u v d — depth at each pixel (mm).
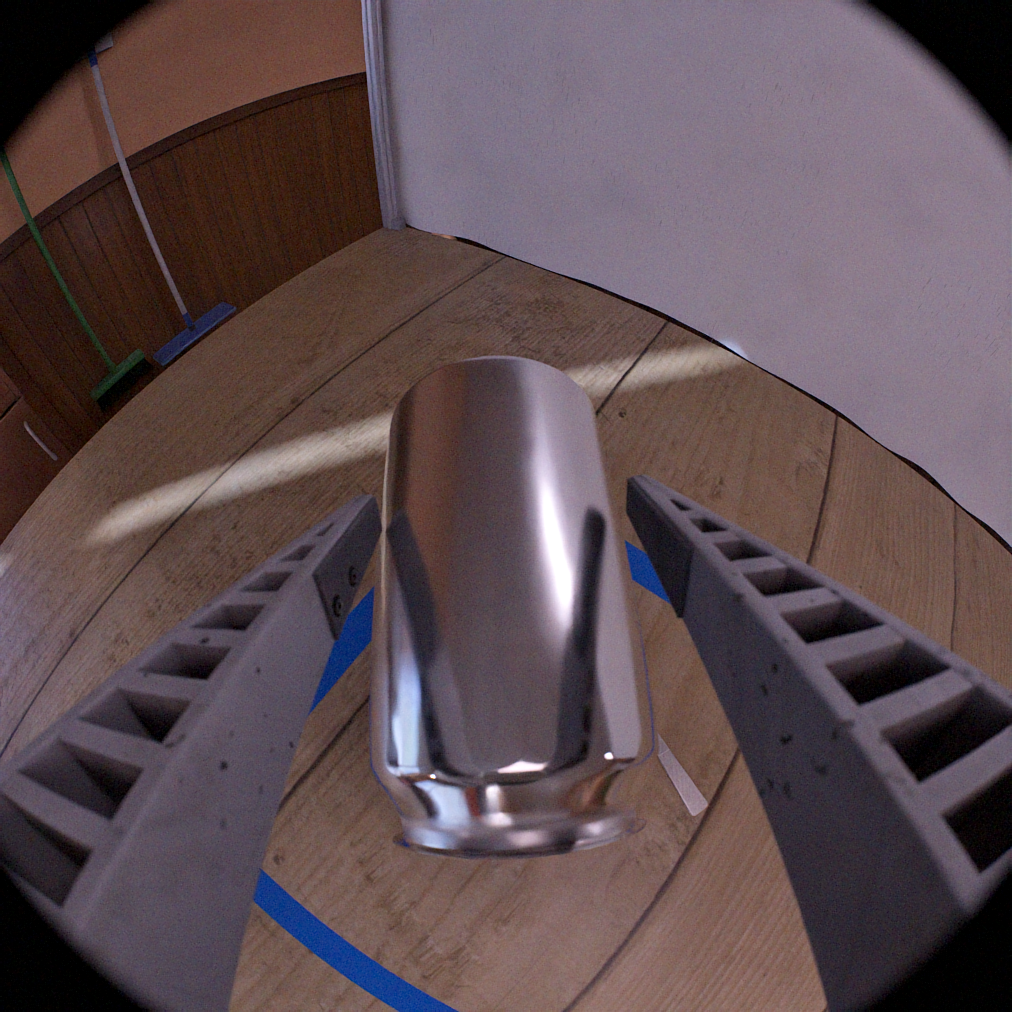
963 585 358
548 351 503
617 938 214
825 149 279
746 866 237
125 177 876
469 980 195
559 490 98
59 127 566
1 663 263
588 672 78
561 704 73
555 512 94
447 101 464
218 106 1018
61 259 871
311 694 62
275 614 55
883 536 390
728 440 445
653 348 518
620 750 72
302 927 206
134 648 302
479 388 111
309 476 402
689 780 274
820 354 452
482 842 65
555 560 88
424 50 401
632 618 94
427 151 542
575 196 493
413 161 566
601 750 71
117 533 358
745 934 206
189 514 375
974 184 192
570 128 419
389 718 79
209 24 717
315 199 1703
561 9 293
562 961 205
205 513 376
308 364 483
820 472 431
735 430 454
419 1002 181
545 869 244
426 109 482
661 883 236
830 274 375
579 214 512
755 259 425
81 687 274
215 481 395
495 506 92
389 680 83
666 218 456
